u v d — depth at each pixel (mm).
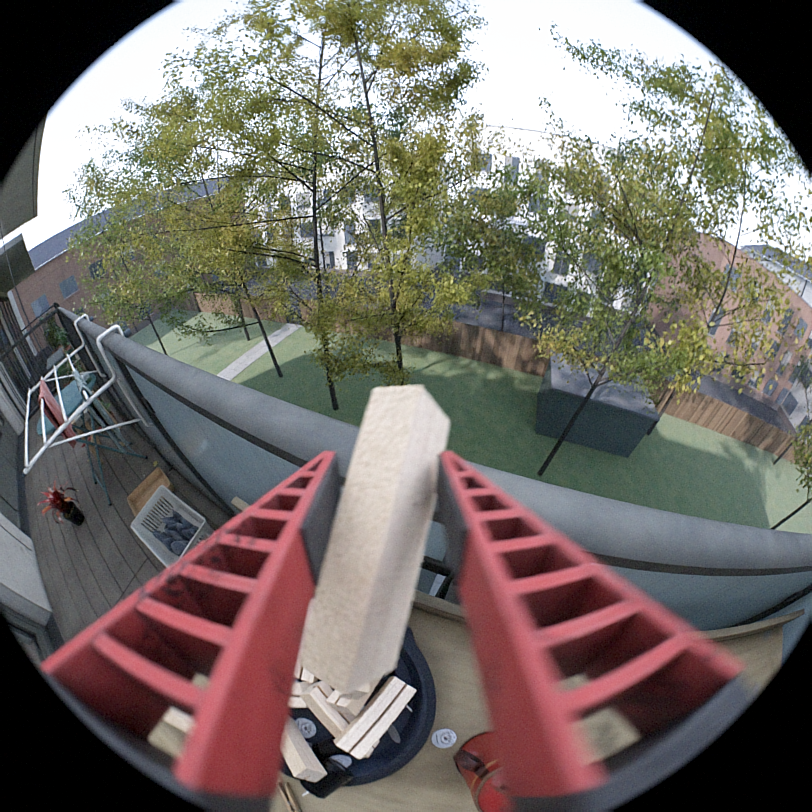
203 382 290
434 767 132
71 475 1169
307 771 88
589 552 155
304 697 168
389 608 74
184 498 1254
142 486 1219
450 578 312
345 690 52
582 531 161
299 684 184
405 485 84
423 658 232
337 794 89
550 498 184
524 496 186
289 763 94
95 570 749
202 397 270
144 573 863
